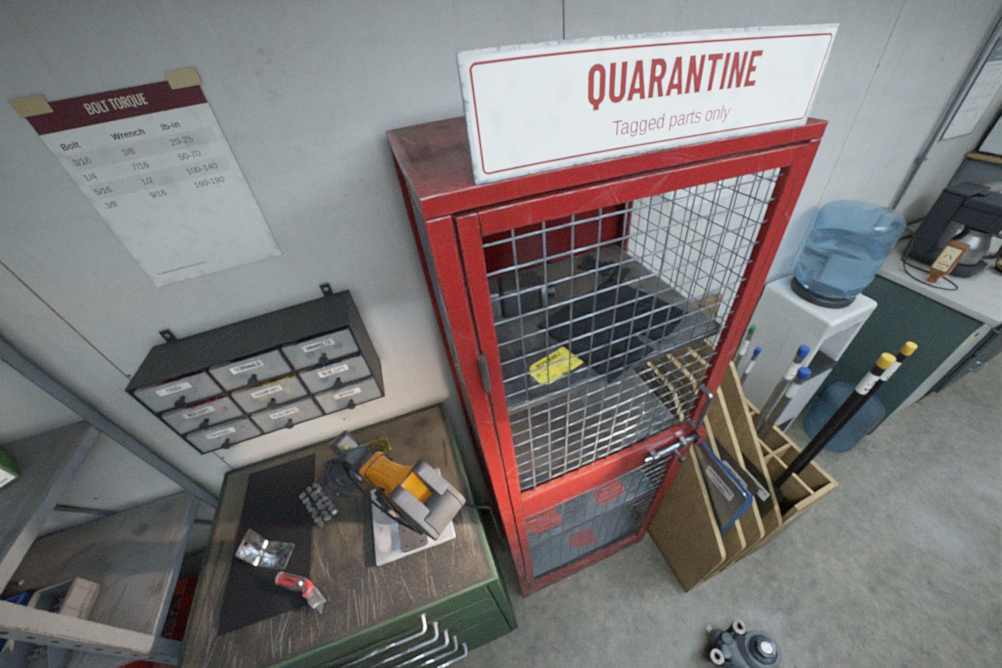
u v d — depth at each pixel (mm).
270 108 617
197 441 831
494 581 807
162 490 1043
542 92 326
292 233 760
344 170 726
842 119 1133
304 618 759
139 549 919
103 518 998
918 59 1094
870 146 1272
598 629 1371
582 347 749
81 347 724
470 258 407
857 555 1439
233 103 593
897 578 1352
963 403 1925
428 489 698
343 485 880
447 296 428
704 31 341
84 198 586
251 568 848
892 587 1332
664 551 1522
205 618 767
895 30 989
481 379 534
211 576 839
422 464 667
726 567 1404
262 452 1098
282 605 780
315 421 1101
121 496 999
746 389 1772
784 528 1353
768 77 397
